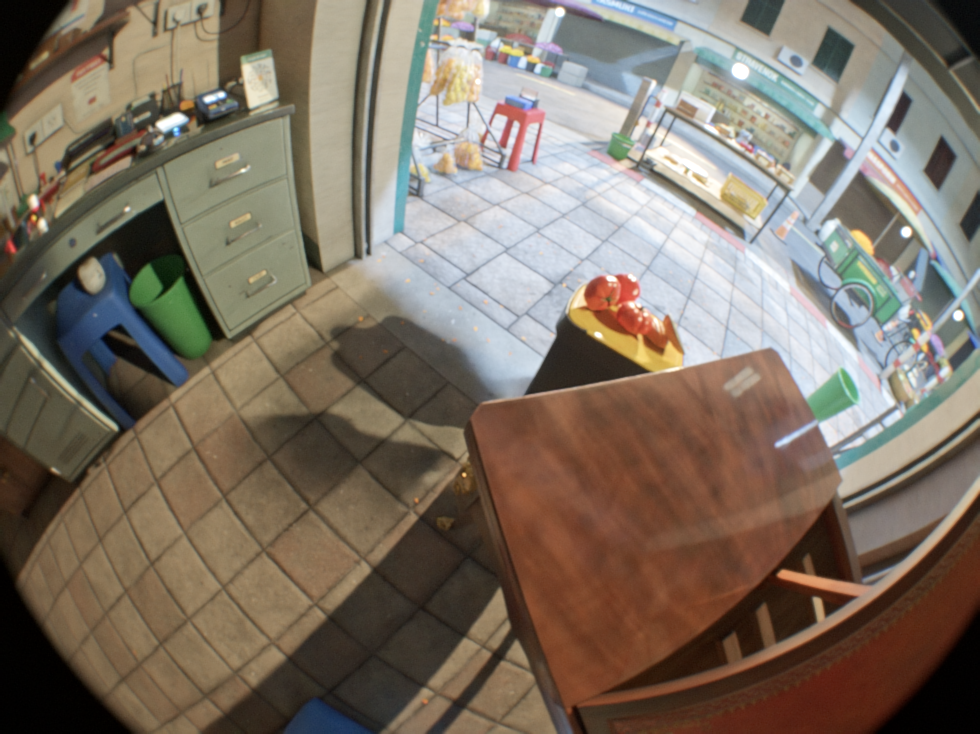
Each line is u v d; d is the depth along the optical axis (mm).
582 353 767
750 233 3067
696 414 357
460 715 472
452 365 1165
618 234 2039
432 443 978
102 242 576
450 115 2841
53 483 318
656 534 258
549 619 198
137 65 337
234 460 757
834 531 315
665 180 3162
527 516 250
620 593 219
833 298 2437
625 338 743
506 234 1720
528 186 2146
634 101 2928
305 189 1003
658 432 330
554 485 272
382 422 977
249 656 413
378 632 597
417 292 1330
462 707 492
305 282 1115
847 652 61
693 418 352
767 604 251
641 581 228
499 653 626
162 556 477
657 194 2778
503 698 530
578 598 212
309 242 1204
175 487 626
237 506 682
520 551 231
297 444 856
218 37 533
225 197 639
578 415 321
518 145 2095
